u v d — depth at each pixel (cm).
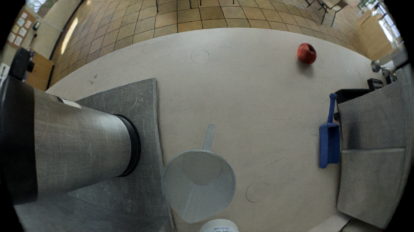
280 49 35.8
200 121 32.9
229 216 28.7
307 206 27.6
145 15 150.7
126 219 22.4
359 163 19.1
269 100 33.2
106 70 36.4
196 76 34.7
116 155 20.2
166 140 32.3
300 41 36.6
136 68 35.8
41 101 6.8
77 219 15.1
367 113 17.6
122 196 26.8
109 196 26.7
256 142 31.7
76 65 143.7
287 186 29.4
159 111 33.5
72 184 10.1
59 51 158.8
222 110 33.1
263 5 149.8
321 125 29.4
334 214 25.0
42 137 6.1
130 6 159.0
